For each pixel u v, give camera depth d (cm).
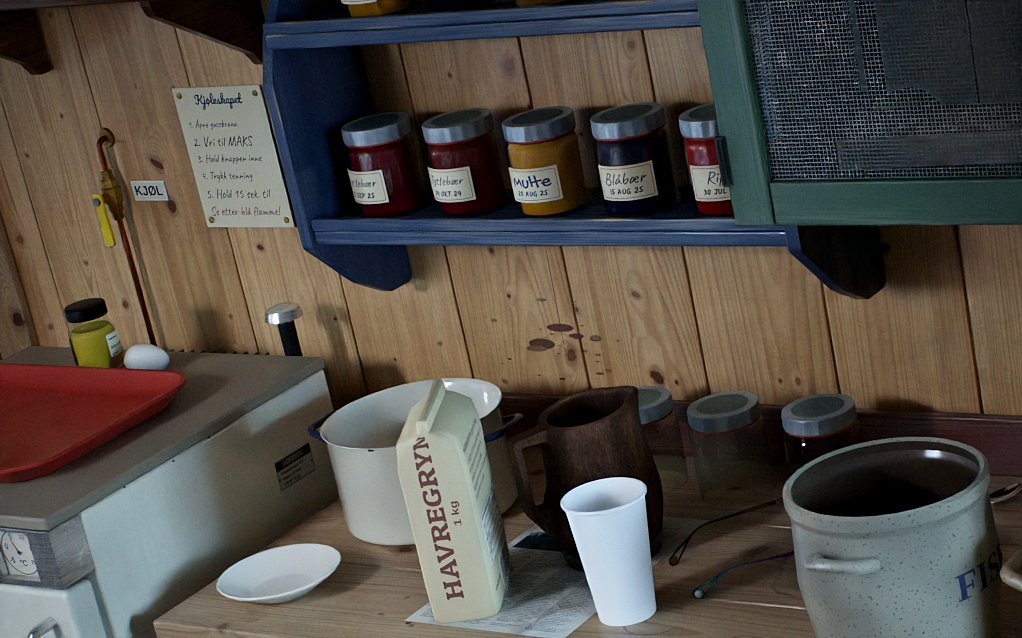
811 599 232.9
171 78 317.5
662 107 270.1
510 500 287.9
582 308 296.0
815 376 281.7
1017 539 254.9
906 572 225.9
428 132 281.9
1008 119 218.9
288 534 294.8
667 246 285.6
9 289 348.8
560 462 262.6
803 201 233.1
